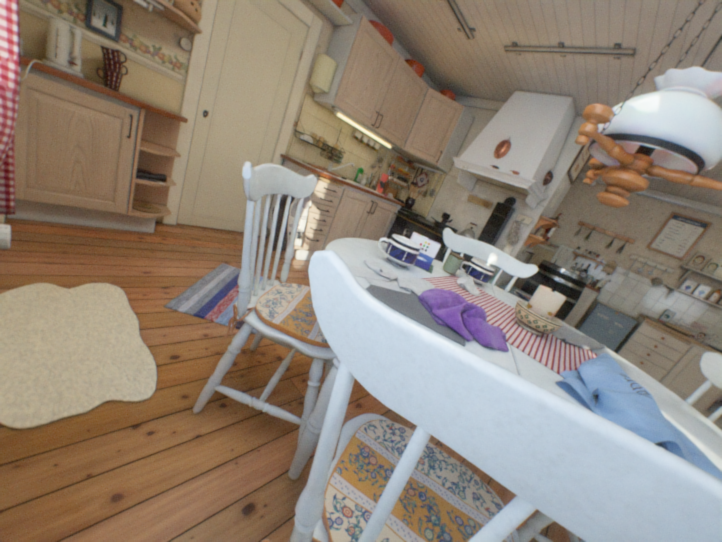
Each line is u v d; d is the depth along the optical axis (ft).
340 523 1.556
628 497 0.547
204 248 7.487
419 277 3.421
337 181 8.670
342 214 9.627
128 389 3.280
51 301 3.967
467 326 2.271
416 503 1.830
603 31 5.863
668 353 11.375
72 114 5.077
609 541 0.598
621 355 12.320
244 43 7.153
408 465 0.833
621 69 6.678
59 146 5.161
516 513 0.696
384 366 0.791
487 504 2.023
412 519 1.729
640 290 13.305
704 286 11.661
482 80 9.980
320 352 2.990
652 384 3.155
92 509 2.292
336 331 0.890
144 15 5.796
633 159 2.486
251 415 3.640
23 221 5.438
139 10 5.717
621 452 0.525
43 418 2.693
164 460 2.811
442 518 1.807
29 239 5.030
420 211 13.383
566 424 0.560
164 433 3.037
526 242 10.672
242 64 7.344
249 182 2.260
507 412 0.618
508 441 0.637
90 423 2.843
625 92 7.402
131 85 6.177
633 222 13.510
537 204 10.242
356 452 1.999
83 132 5.280
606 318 12.906
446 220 12.120
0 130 1.268
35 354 3.209
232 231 9.432
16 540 1.989
